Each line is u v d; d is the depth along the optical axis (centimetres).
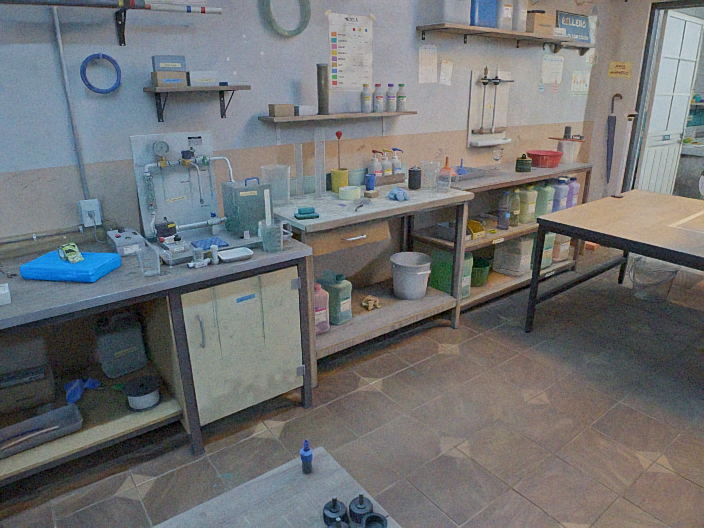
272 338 205.7
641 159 422.5
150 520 167.8
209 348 188.8
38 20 177.2
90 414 189.1
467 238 304.1
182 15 207.5
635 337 288.7
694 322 305.8
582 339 287.5
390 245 322.8
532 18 314.5
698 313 317.9
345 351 277.2
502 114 351.4
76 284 164.8
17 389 188.0
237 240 210.0
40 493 177.6
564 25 363.9
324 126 266.7
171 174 205.3
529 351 275.4
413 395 237.5
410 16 280.0
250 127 241.3
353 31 260.2
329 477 88.3
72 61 188.0
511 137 367.6
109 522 166.3
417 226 333.1
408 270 283.6
